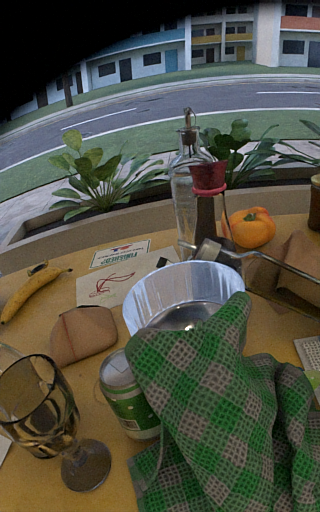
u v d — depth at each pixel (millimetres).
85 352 502
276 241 696
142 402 373
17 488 390
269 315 573
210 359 346
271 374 450
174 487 411
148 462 418
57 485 400
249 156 1352
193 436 350
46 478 403
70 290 600
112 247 680
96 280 615
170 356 352
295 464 404
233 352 357
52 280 620
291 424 414
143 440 428
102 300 582
